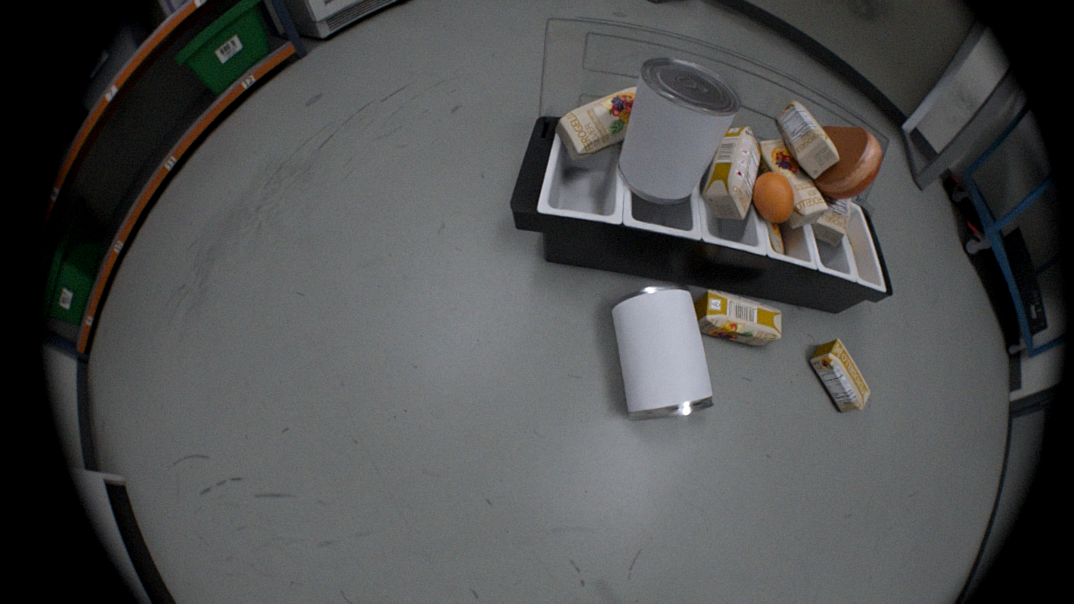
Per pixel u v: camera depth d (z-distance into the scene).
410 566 0.227
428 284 0.345
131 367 0.254
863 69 0.652
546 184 0.273
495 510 0.259
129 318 0.298
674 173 0.228
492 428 0.290
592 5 0.716
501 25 0.627
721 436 0.286
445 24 0.653
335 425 0.281
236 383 0.285
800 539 0.228
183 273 0.349
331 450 0.270
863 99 0.703
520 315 0.333
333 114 0.488
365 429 0.282
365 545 0.231
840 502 0.239
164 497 0.173
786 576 0.209
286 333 0.317
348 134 0.455
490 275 0.350
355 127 0.462
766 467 0.270
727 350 0.321
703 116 0.171
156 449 0.207
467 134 0.438
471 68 0.525
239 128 0.532
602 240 0.290
